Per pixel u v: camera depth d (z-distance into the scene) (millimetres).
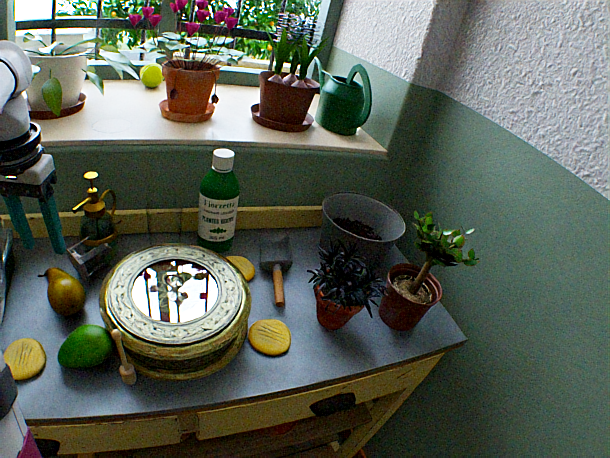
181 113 684
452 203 740
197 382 453
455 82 701
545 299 536
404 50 728
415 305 566
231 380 470
